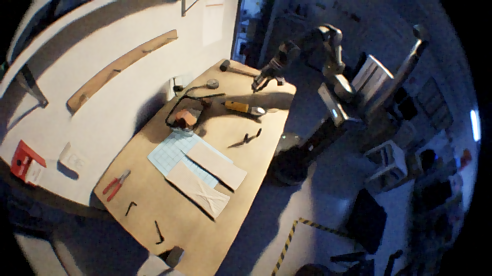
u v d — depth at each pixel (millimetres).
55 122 194
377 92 501
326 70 658
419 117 1994
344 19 2022
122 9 242
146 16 340
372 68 499
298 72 2690
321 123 994
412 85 1756
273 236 1082
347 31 2192
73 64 195
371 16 1532
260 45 1840
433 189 741
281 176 1185
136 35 356
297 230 1124
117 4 213
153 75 545
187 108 645
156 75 562
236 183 522
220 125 669
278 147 1315
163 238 379
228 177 530
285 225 1146
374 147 1540
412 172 903
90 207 388
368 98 562
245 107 693
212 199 476
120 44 320
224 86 828
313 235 1097
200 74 903
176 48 582
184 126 608
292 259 960
